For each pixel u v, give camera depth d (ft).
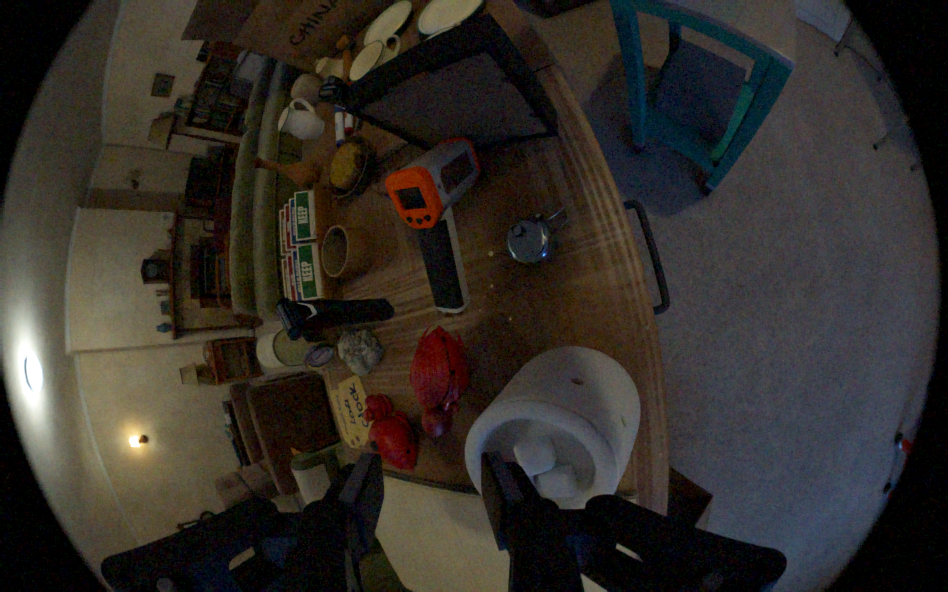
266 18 1.096
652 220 2.678
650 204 2.679
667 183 2.553
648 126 2.072
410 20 1.284
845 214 1.149
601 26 2.684
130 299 5.016
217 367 7.276
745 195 2.042
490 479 0.270
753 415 1.937
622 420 0.494
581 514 0.194
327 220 1.538
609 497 0.188
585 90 2.957
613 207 0.798
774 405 1.783
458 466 1.120
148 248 5.838
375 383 1.387
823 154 1.245
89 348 3.160
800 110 1.326
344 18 1.398
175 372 6.549
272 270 1.825
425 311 1.194
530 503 0.198
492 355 1.030
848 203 1.087
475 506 0.990
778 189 1.775
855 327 1.077
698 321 2.416
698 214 2.385
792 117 1.444
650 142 2.608
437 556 1.124
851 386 1.009
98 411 3.092
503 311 1.006
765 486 1.611
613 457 0.396
